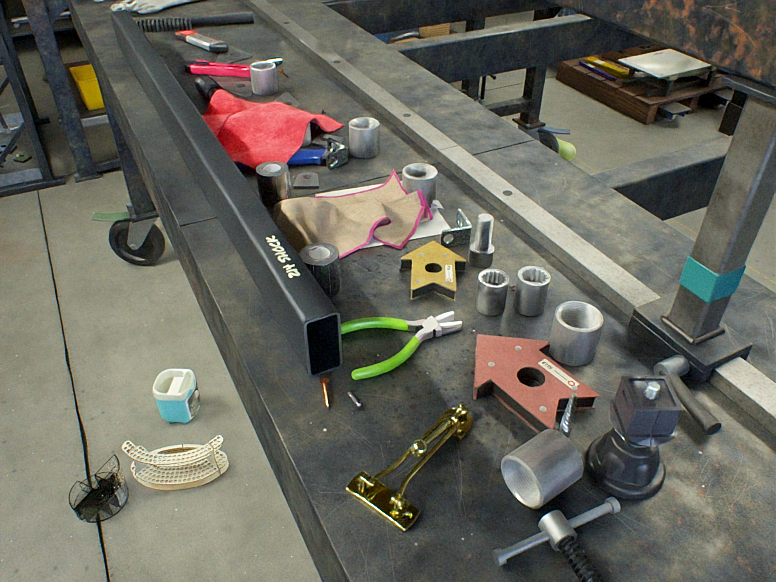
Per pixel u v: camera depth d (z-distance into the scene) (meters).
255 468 1.740
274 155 1.007
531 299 0.723
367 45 1.478
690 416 0.625
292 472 0.596
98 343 2.118
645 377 0.531
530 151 1.065
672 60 3.715
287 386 0.651
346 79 1.272
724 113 3.378
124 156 2.152
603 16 0.640
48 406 1.905
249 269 0.784
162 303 2.282
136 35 1.280
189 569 1.517
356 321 0.712
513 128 1.135
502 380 0.634
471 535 0.525
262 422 0.684
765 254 2.546
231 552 1.551
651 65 3.643
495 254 0.834
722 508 0.546
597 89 3.726
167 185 0.967
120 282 2.374
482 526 0.531
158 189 1.001
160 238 2.380
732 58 0.531
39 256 2.499
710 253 0.614
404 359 0.673
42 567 1.518
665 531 0.529
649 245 0.854
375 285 0.782
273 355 0.686
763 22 0.500
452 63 1.557
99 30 1.548
